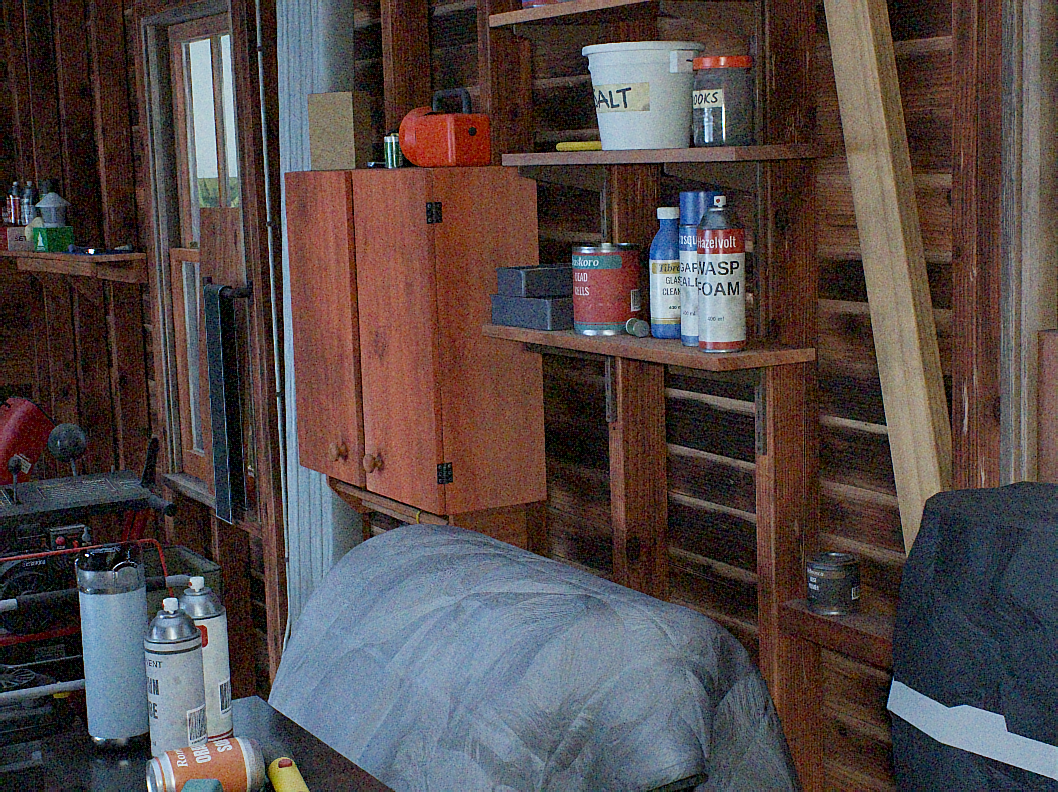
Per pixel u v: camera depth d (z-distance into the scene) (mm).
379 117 3740
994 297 2090
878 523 2457
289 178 3395
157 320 4923
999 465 2112
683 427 2857
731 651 2394
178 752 1897
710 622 2383
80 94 5559
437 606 2525
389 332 3067
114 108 5212
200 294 4610
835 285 2488
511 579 2528
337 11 3449
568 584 2475
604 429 3064
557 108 3100
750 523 2717
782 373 2489
